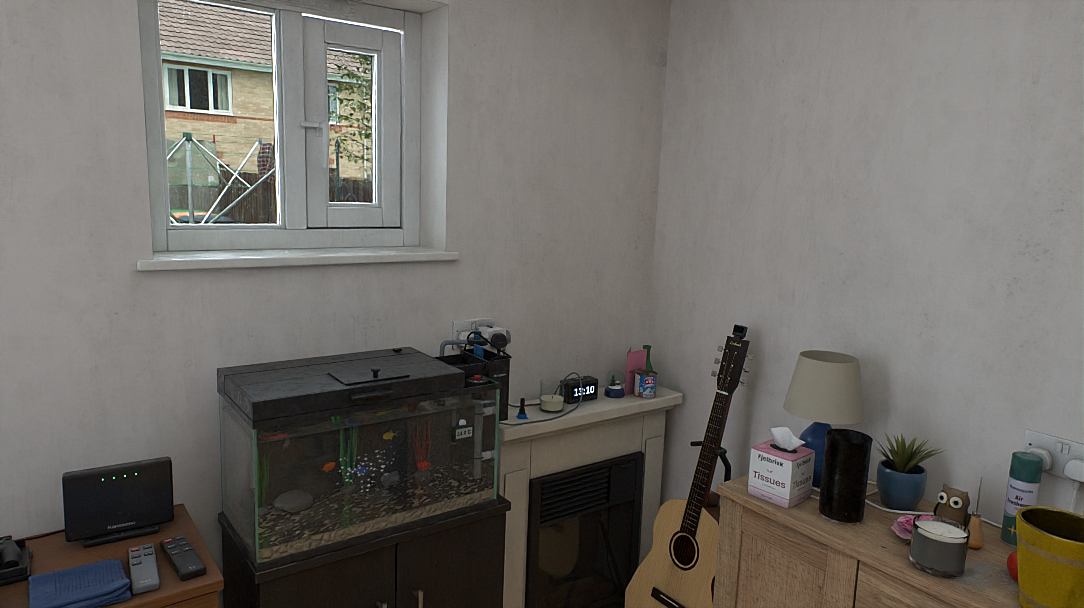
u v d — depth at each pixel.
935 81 1.803
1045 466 1.641
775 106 2.171
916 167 1.852
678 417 2.573
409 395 1.700
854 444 1.671
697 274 2.457
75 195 1.567
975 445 1.785
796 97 2.112
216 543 1.857
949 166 1.789
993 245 1.723
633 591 2.338
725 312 2.372
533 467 2.222
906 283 1.891
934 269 1.833
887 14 1.888
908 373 1.903
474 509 1.863
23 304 1.544
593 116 2.357
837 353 1.961
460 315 2.176
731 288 2.346
